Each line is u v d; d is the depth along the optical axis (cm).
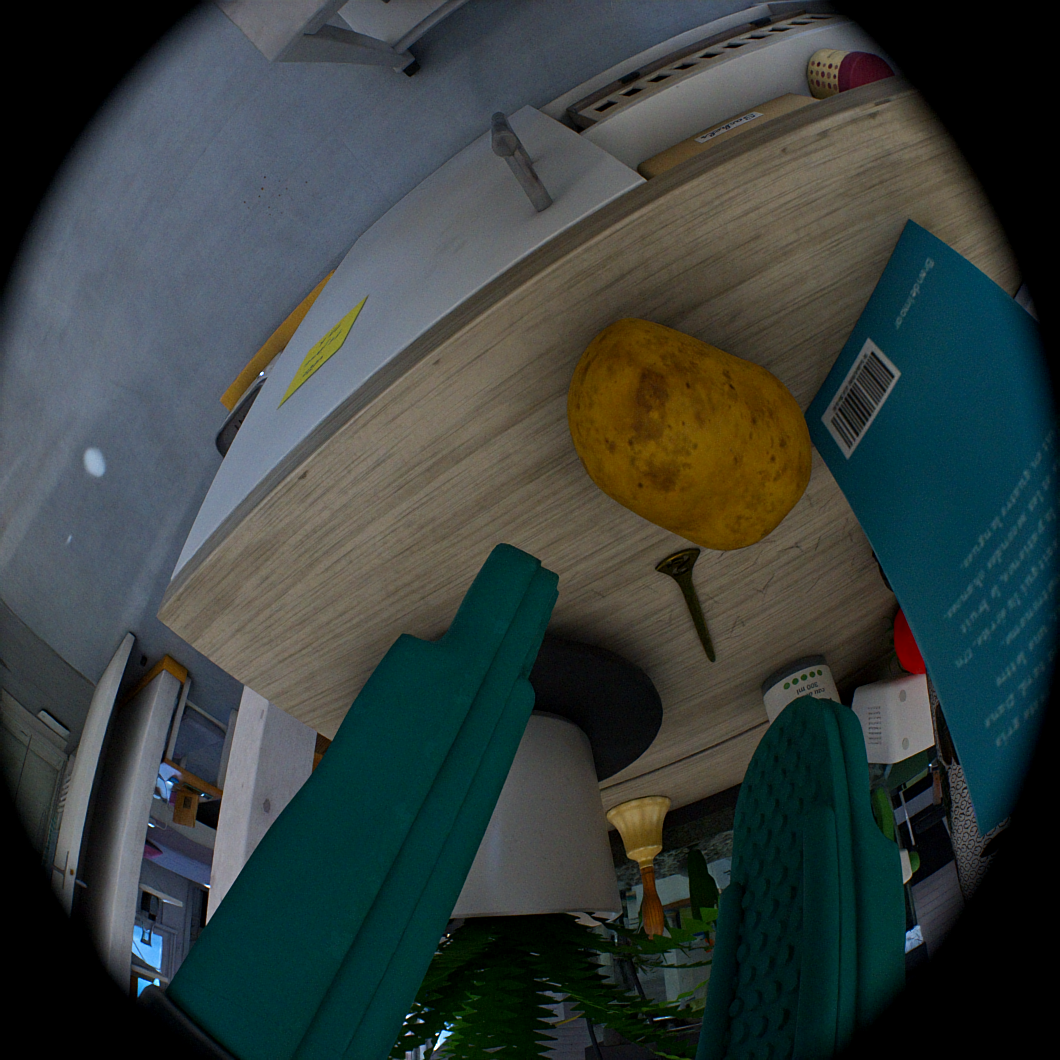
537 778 28.5
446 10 47.9
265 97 65.7
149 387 102.1
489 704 5.3
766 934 5.1
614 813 54.3
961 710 10.8
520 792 27.7
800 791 6.1
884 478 16.1
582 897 24.0
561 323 18.7
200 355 99.4
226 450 86.4
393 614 29.3
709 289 17.7
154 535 134.5
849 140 12.8
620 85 55.9
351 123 72.8
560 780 29.0
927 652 12.9
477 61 67.5
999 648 9.8
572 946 22.8
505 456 22.6
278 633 30.4
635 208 16.1
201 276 87.3
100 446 110.6
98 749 133.3
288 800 82.2
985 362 11.1
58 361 90.4
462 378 20.0
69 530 129.9
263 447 30.2
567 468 23.2
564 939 23.4
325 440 21.7
